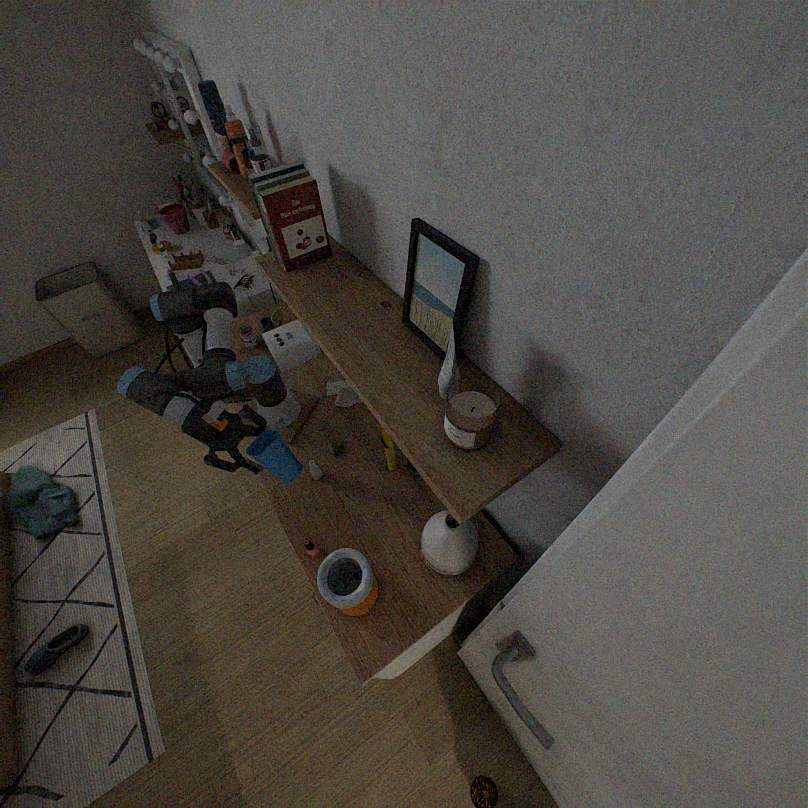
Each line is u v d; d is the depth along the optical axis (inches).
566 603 14.77
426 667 57.20
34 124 75.41
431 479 21.04
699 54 9.26
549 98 13.12
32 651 59.79
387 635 31.25
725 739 10.04
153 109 77.99
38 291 90.00
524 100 13.95
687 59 9.51
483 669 42.66
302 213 31.27
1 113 71.66
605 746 19.19
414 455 22.01
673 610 9.42
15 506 74.15
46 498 73.19
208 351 30.97
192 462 81.27
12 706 54.68
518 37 12.93
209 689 56.38
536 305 18.71
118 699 55.63
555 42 12.01
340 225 34.64
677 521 7.94
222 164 45.03
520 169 15.62
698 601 8.51
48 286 94.14
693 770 12.41
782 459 5.57
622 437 18.05
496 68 14.23
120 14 72.33
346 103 24.05
